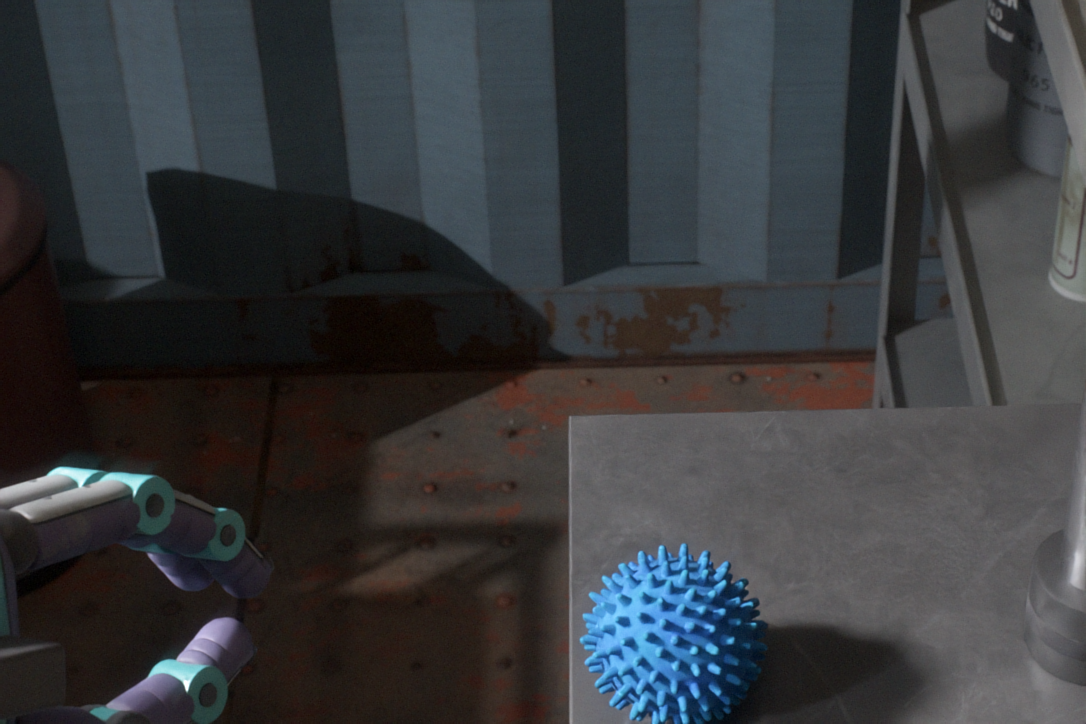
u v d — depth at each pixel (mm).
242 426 2379
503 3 2165
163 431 2377
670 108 2282
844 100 2232
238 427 2378
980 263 1736
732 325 2404
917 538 949
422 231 2378
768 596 926
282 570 2216
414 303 2387
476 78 2219
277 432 2370
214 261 2358
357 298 2383
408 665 2116
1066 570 870
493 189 2300
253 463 2334
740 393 2392
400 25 2223
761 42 2198
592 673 898
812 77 2216
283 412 2394
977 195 1803
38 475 2142
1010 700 880
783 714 878
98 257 2401
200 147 2269
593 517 965
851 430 1001
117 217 2368
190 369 2439
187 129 2260
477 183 2301
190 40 2192
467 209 2329
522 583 2191
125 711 593
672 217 2366
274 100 2240
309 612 2172
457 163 2298
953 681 888
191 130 2258
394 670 2111
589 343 2420
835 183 2294
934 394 2168
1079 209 1651
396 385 2421
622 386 2407
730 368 2424
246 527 2263
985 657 897
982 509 961
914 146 2127
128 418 2395
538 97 2231
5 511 553
